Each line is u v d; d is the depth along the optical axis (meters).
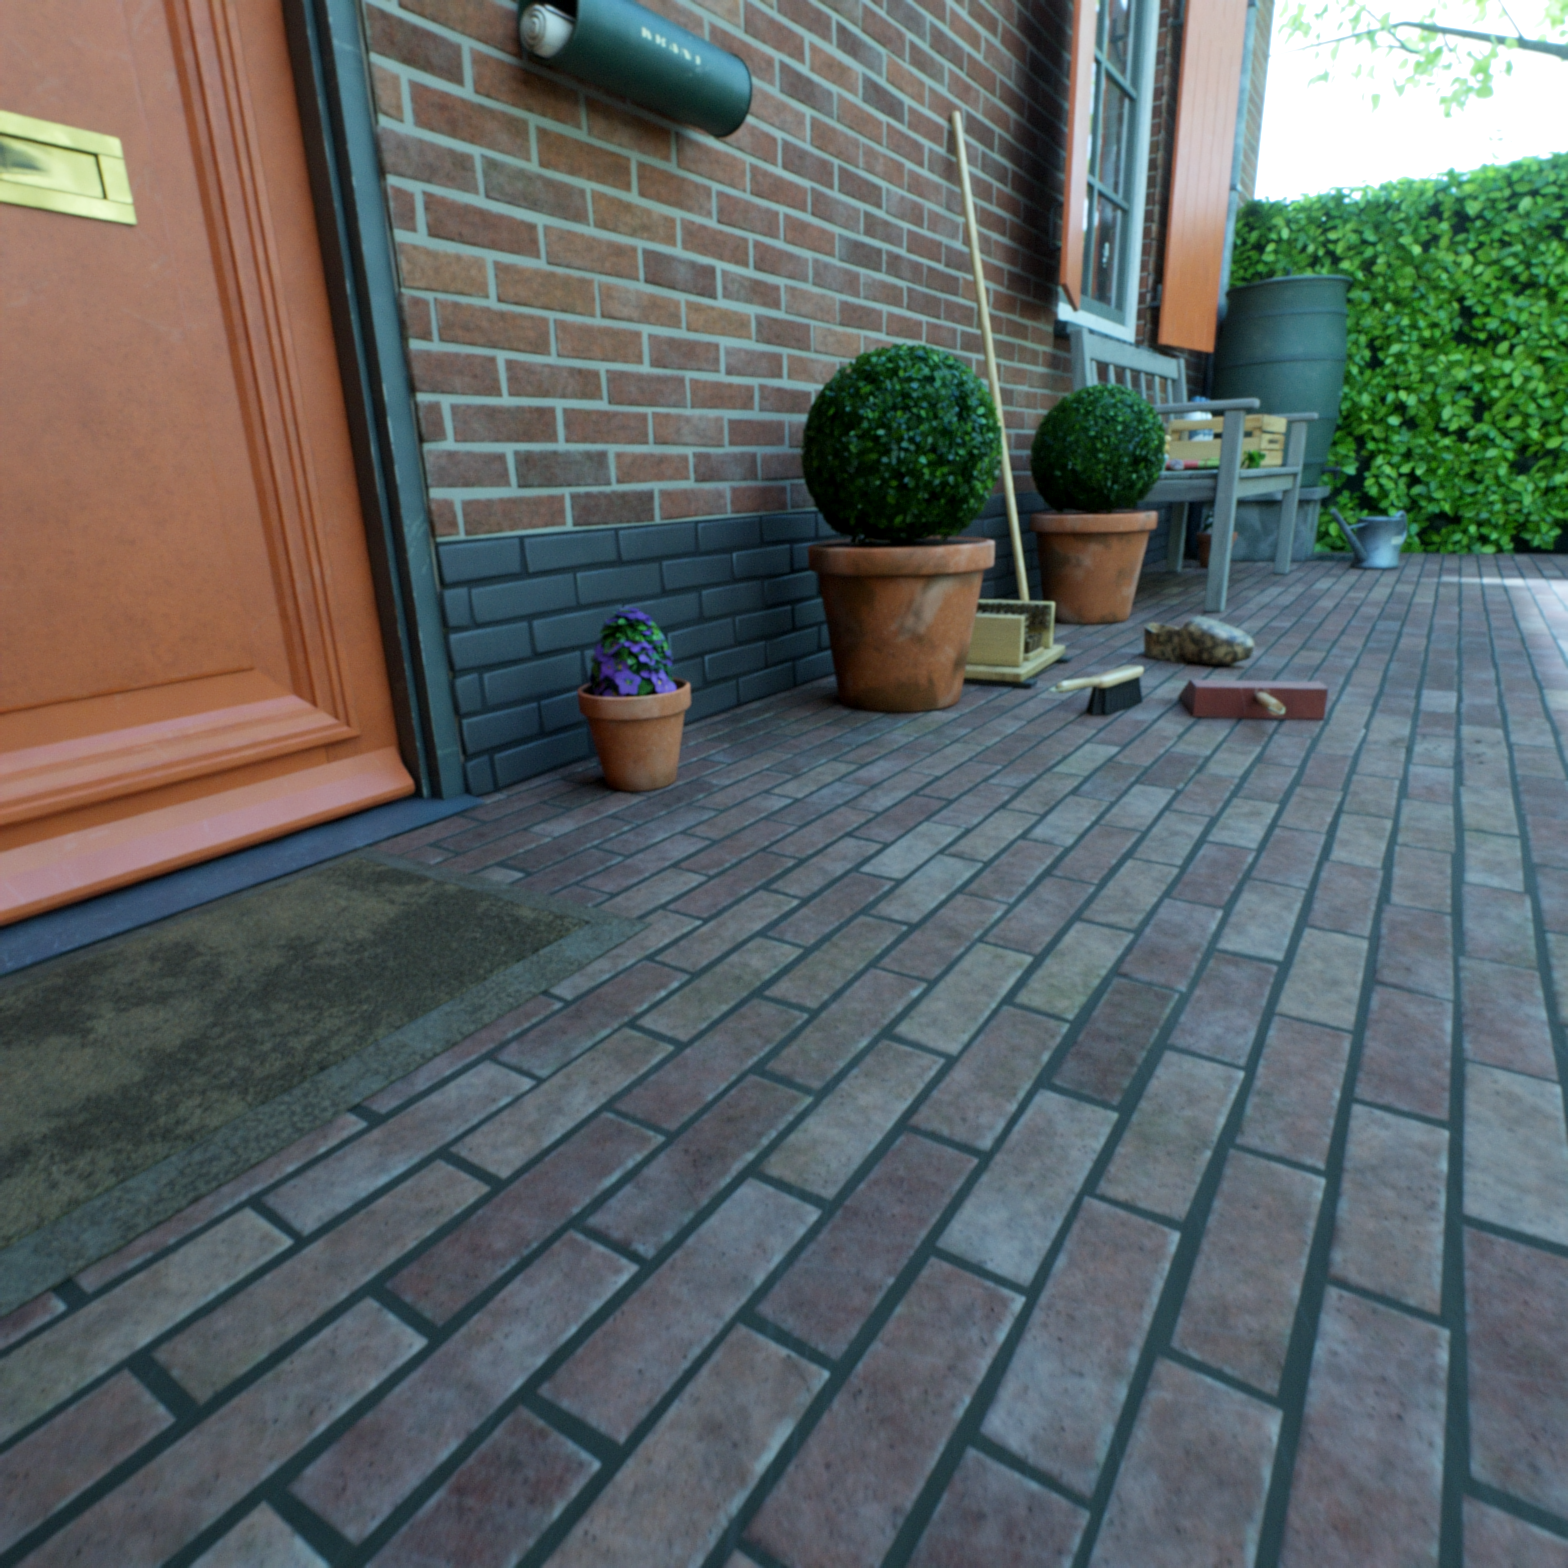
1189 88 3.888
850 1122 0.727
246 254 1.190
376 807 1.448
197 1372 0.537
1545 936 0.975
